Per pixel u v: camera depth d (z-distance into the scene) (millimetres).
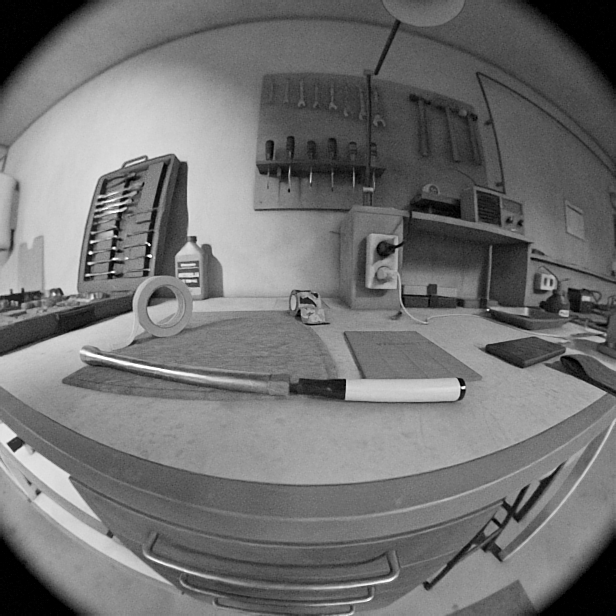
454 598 254
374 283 521
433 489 81
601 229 721
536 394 139
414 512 73
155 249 632
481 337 325
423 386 154
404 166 710
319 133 687
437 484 84
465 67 579
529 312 484
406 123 669
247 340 310
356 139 691
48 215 713
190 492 80
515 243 614
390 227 538
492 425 118
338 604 140
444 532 150
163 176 674
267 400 172
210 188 740
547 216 738
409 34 547
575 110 455
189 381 170
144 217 649
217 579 114
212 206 754
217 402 163
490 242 701
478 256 791
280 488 90
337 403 169
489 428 116
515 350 225
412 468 98
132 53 506
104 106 604
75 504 202
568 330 331
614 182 610
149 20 335
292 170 699
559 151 640
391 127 676
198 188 738
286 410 159
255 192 732
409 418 144
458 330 373
